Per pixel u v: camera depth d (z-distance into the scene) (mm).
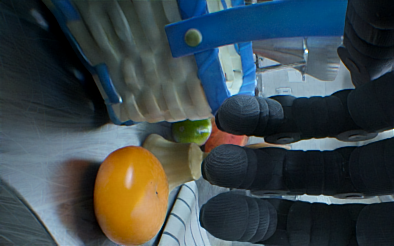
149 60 122
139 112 158
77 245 145
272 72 3624
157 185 183
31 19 113
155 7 101
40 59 113
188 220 342
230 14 95
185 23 99
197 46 109
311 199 4137
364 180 71
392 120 61
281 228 73
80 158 144
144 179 162
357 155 72
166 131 300
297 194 84
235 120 68
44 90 113
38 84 110
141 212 164
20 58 105
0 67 98
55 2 110
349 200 4056
